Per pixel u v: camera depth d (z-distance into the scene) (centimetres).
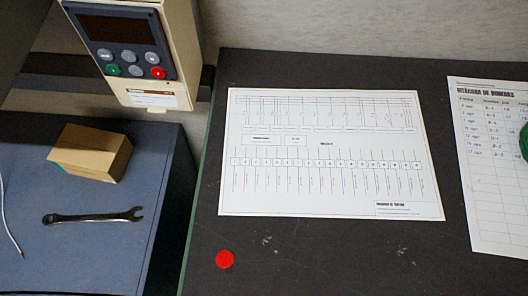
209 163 50.6
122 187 76.7
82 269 69.0
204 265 44.2
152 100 52.6
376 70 58.7
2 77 46.2
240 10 54.6
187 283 43.2
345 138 52.7
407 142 52.4
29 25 50.4
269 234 46.0
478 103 55.7
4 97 46.6
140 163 79.4
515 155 51.5
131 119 84.7
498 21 53.6
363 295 42.8
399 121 54.1
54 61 65.3
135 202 75.2
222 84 57.2
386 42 58.3
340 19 54.8
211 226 46.4
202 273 43.8
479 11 52.2
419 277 43.8
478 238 46.1
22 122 84.0
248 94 56.3
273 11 54.4
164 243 78.5
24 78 65.4
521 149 51.0
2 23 46.2
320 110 55.0
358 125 53.7
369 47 59.5
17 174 77.9
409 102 55.7
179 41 44.2
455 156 51.5
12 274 68.7
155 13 37.4
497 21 53.6
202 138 90.8
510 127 53.7
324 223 46.7
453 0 50.8
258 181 49.3
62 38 63.0
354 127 53.5
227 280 43.4
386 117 54.4
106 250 70.6
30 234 72.0
